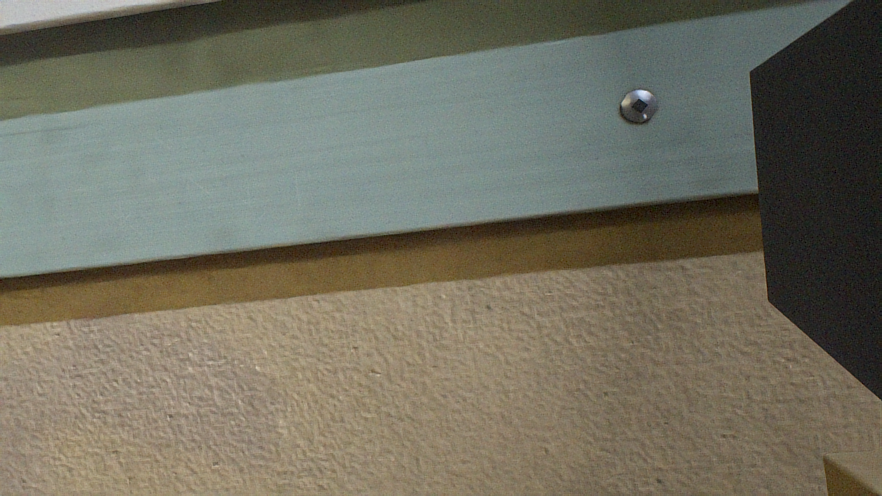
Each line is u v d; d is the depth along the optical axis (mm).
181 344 526
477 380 506
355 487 518
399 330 510
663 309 491
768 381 487
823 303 64
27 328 538
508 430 505
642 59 466
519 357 502
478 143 479
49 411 539
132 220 505
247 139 494
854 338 62
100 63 503
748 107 461
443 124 480
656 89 466
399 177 485
